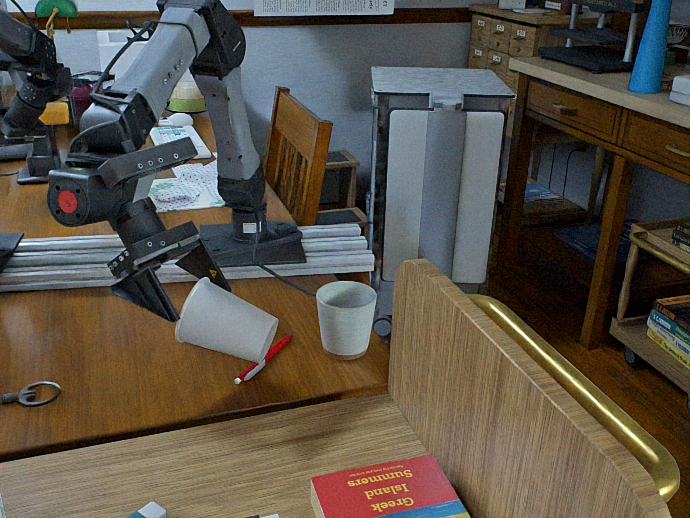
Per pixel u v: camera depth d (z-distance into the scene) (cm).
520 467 59.1
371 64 314.0
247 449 77.6
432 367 74.1
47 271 118.3
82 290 118.9
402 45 315.0
